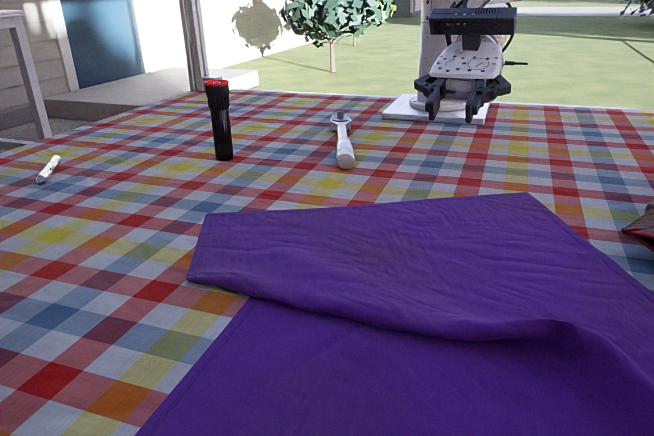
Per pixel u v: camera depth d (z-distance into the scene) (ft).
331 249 1.734
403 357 1.228
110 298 1.495
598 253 1.662
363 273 1.568
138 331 1.349
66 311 1.440
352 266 1.617
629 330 1.304
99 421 1.071
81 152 2.837
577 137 2.901
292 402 1.103
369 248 1.735
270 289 1.450
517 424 1.036
